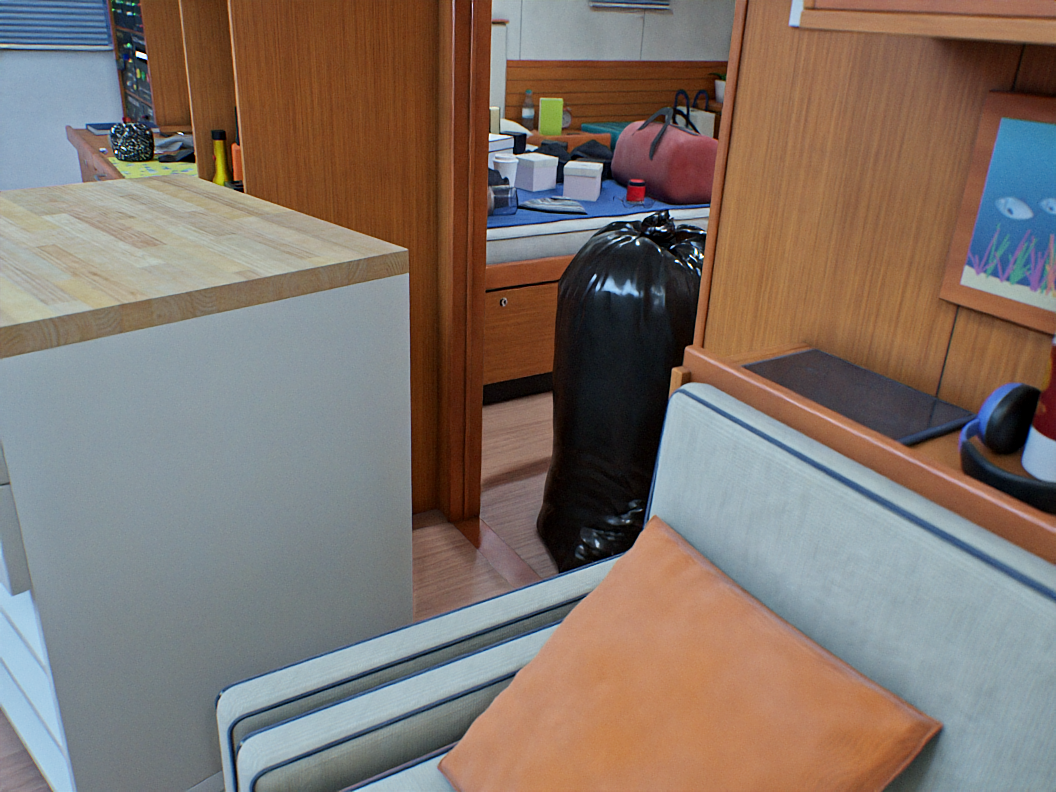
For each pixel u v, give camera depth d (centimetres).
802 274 122.9
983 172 97.0
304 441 138.8
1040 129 91.1
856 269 115.2
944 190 103.0
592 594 105.7
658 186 337.3
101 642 124.8
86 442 114.3
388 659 124.1
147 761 136.7
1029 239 94.0
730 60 126.2
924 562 82.4
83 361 110.8
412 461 237.6
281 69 184.4
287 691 117.4
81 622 121.7
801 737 82.0
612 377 214.2
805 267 122.2
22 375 106.2
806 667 86.6
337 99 192.6
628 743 88.9
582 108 520.9
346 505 149.1
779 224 124.8
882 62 106.8
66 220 148.6
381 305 141.1
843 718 82.2
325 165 196.4
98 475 116.8
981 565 78.3
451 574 220.1
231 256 133.3
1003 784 77.2
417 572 220.2
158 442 121.3
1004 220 95.9
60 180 394.5
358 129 197.4
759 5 121.0
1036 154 91.9
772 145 123.4
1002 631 76.4
